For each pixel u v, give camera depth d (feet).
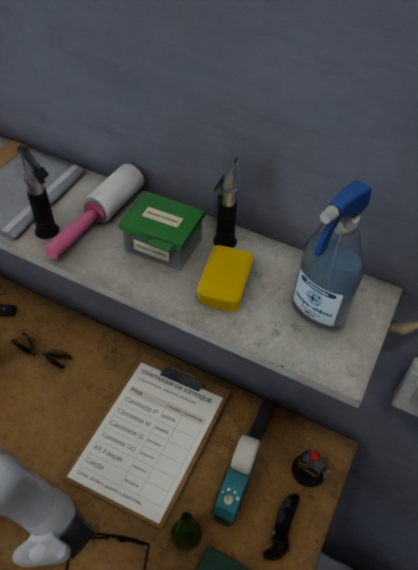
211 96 2.508
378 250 2.664
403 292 2.772
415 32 1.928
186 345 4.130
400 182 2.357
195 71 2.457
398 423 3.551
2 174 3.140
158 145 2.869
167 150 2.863
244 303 2.642
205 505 3.552
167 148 2.853
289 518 3.475
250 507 3.556
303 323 2.578
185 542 3.292
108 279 2.705
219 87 2.455
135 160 3.026
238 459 3.344
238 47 2.280
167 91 2.604
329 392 2.379
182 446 3.782
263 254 2.861
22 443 3.773
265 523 3.495
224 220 2.740
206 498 3.582
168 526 3.458
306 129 2.394
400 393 3.146
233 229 2.808
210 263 2.676
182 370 4.173
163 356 4.280
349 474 4.314
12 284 4.690
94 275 2.718
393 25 1.946
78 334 4.382
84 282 2.718
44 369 4.160
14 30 2.791
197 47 2.370
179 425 3.880
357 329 2.568
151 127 2.806
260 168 2.659
